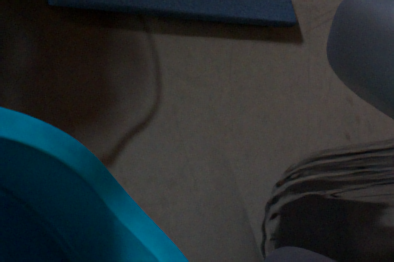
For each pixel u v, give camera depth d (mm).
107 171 94
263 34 244
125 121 194
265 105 237
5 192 106
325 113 260
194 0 216
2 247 117
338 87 269
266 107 237
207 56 222
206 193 209
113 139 190
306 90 255
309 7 267
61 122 179
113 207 95
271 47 246
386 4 117
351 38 121
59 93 180
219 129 219
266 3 242
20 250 116
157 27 210
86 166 90
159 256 96
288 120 244
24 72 175
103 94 190
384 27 115
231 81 228
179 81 211
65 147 88
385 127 287
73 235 109
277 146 237
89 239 106
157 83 205
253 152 228
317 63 263
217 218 210
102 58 192
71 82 184
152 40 207
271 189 230
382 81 114
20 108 172
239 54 233
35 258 116
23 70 175
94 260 110
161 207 196
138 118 197
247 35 238
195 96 215
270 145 234
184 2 213
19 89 173
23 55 176
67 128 180
